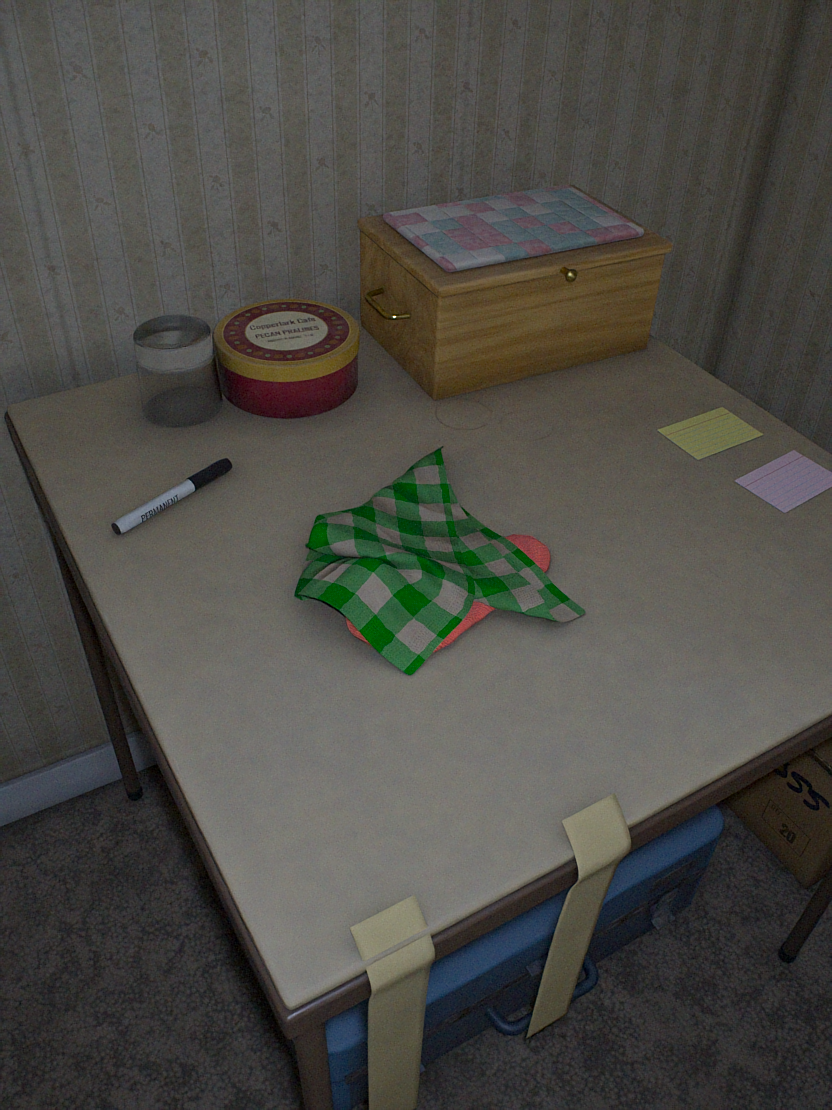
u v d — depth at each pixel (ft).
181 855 4.677
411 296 3.404
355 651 2.536
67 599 4.186
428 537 2.867
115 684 4.637
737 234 5.028
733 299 5.308
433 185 3.903
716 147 4.580
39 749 4.628
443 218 3.550
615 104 4.124
